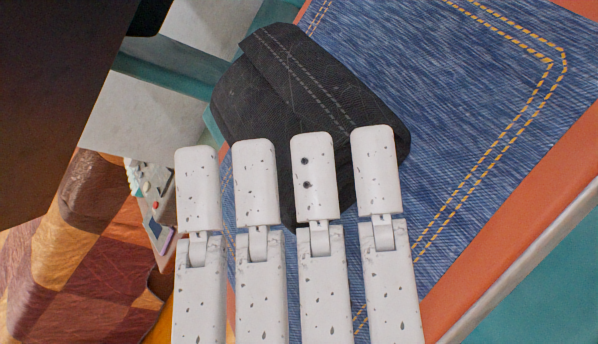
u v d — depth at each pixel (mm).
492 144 190
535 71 183
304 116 206
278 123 217
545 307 221
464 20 212
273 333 141
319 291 144
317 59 224
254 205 156
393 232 152
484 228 188
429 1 229
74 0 205
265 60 236
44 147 252
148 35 348
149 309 2085
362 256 149
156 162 610
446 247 196
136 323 2090
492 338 236
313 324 141
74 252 1757
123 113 549
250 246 155
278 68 228
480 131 195
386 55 244
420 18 231
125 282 1938
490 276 183
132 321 2063
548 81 179
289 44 236
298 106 210
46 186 277
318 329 140
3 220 261
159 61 366
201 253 157
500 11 199
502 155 186
